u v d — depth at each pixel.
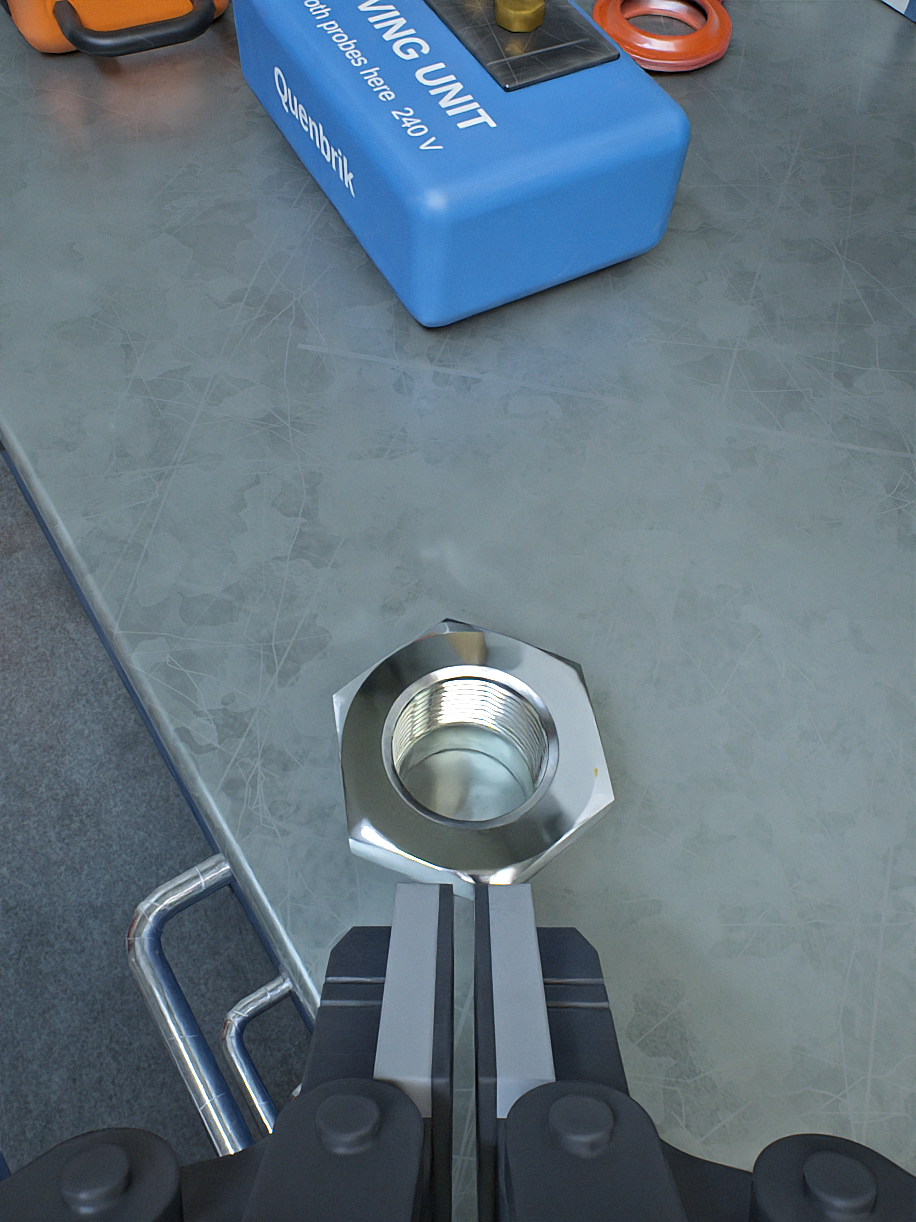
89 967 1.018
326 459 0.228
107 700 1.161
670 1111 0.165
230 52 0.300
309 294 0.253
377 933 0.119
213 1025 0.995
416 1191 0.077
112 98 0.288
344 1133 0.080
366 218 0.238
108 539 0.215
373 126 0.221
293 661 0.203
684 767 0.194
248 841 0.184
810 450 0.233
